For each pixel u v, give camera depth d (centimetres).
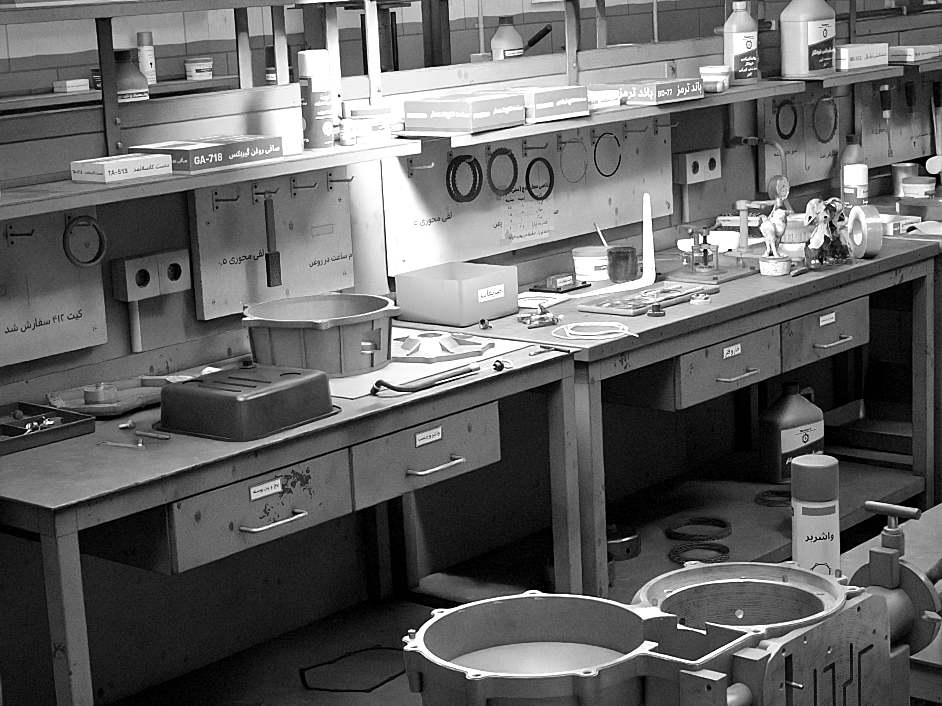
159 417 368.6
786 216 493.9
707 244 492.0
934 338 542.4
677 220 547.1
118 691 407.9
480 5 844.8
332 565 453.9
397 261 455.8
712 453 573.0
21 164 376.6
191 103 407.3
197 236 408.1
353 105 444.6
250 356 422.1
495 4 855.2
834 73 570.2
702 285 474.1
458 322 442.1
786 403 540.9
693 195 552.7
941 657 248.2
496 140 445.8
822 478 263.2
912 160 649.0
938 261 537.1
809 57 557.6
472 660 211.3
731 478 550.5
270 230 417.6
